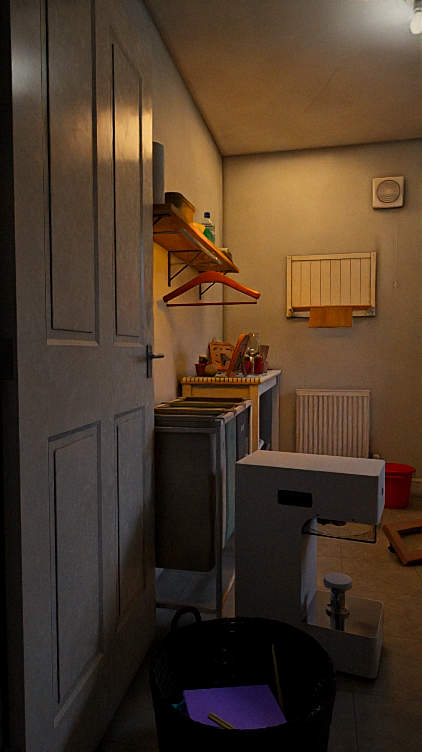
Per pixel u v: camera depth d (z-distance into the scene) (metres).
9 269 0.906
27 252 0.941
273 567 1.641
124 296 1.453
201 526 1.760
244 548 1.680
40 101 0.984
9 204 0.900
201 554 1.767
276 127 3.222
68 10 1.102
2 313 0.912
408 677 1.559
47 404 1.018
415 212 3.432
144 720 1.380
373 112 3.024
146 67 1.634
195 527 1.765
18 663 0.940
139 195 1.591
